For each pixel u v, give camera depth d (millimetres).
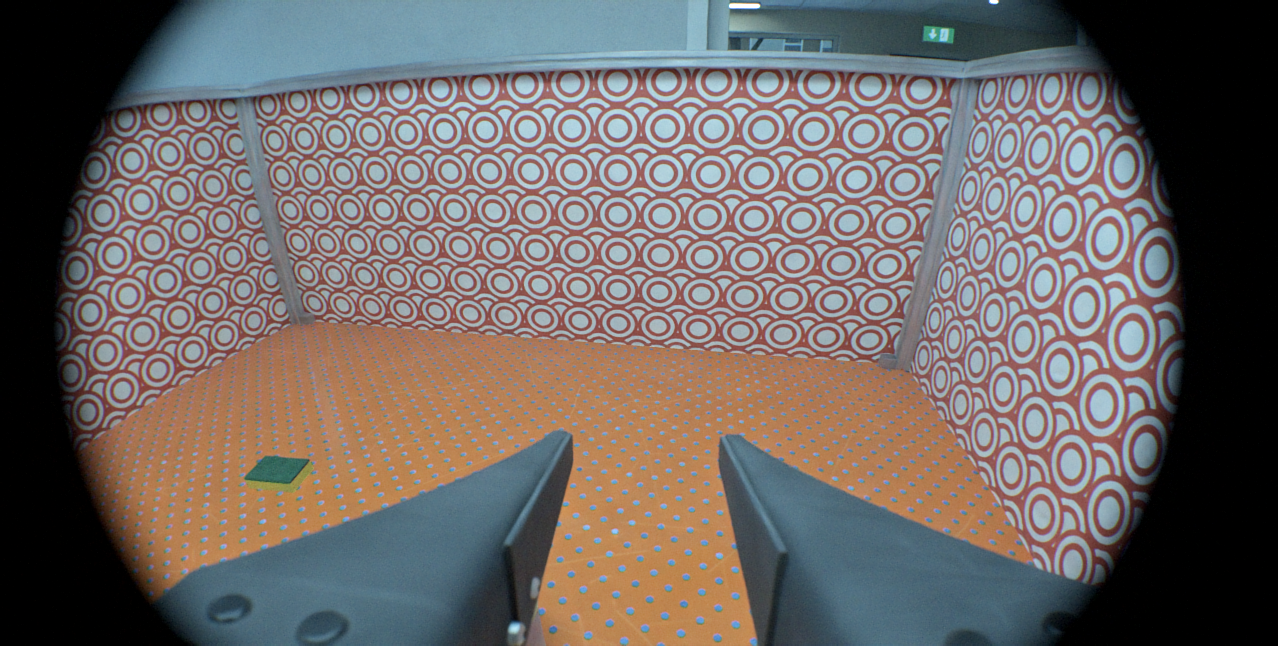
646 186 962
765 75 836
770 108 859
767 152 894
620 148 938
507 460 89
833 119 848
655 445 781
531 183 1000
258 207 1108
